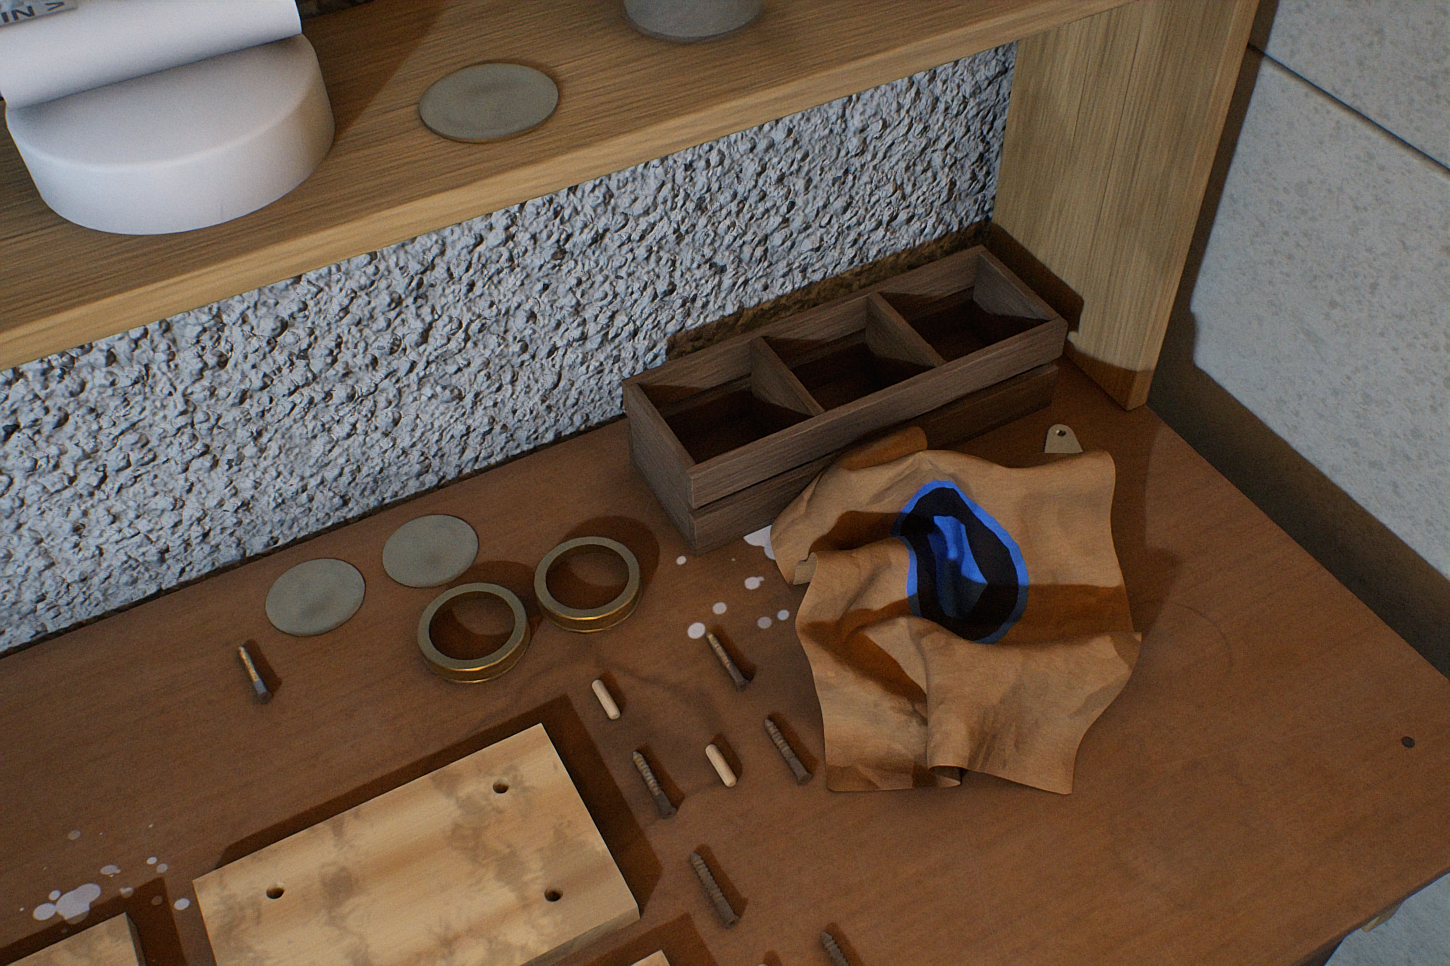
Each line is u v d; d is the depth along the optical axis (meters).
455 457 1.028
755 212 1.012
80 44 0.586
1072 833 0.816
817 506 0.930
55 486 0.871
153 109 0.595
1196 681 0.886
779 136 0.972
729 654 0.910
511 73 0.689
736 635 0.920
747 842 0.817
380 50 0.712
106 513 0.905
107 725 0.884
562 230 0.933
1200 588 0.938
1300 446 1.100
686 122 0.665
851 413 0.943
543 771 0.832
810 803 0.833
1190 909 0.782
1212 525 0.976
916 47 0.705
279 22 0.620
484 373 0.986
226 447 0.917
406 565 0.968
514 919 0.768
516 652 0.901
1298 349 1.061
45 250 0.603
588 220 0.937
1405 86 0.888
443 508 1.005
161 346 0.839
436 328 0.937
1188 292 1.151
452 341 0.951
